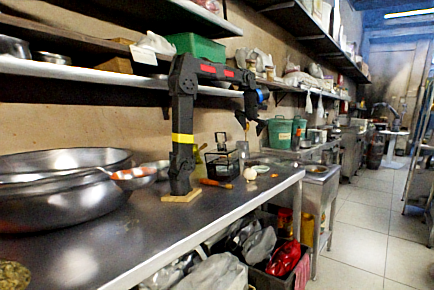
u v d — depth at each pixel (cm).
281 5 137.5
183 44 88.1
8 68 40.8
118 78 56.7
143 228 51.8
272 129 172.3
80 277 36.7
